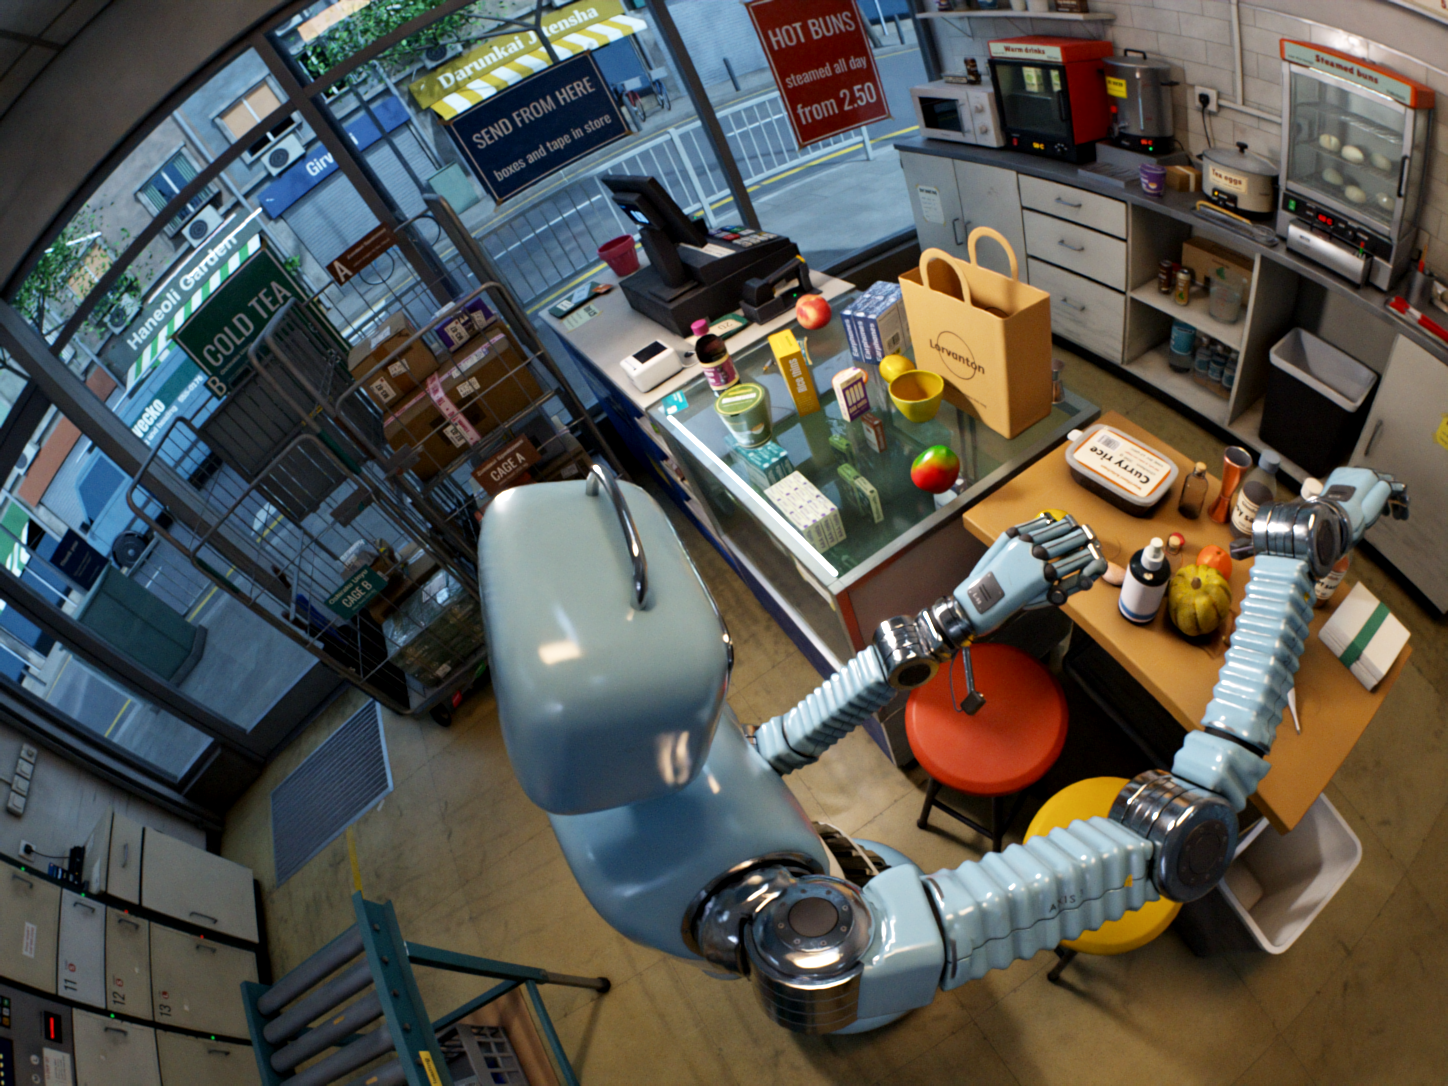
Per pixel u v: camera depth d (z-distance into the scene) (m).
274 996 0.990
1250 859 1.189
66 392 1.099
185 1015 1.496
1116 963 1.255
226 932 1.964
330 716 2.757
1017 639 1.442
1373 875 1.035
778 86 1.806
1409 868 0.983
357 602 1.749
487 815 2.111
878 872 1.102
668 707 0.290
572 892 1.855
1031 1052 1.228
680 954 0.467
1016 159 1.681
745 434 1.136
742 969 0.435
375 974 0.925
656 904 0.427
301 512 2.025
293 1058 0.916
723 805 0.429
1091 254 1.713
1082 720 1.582
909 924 0.392
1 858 1.030
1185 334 1.718
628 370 1.387
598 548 0.314
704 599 0.313
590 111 1.628
